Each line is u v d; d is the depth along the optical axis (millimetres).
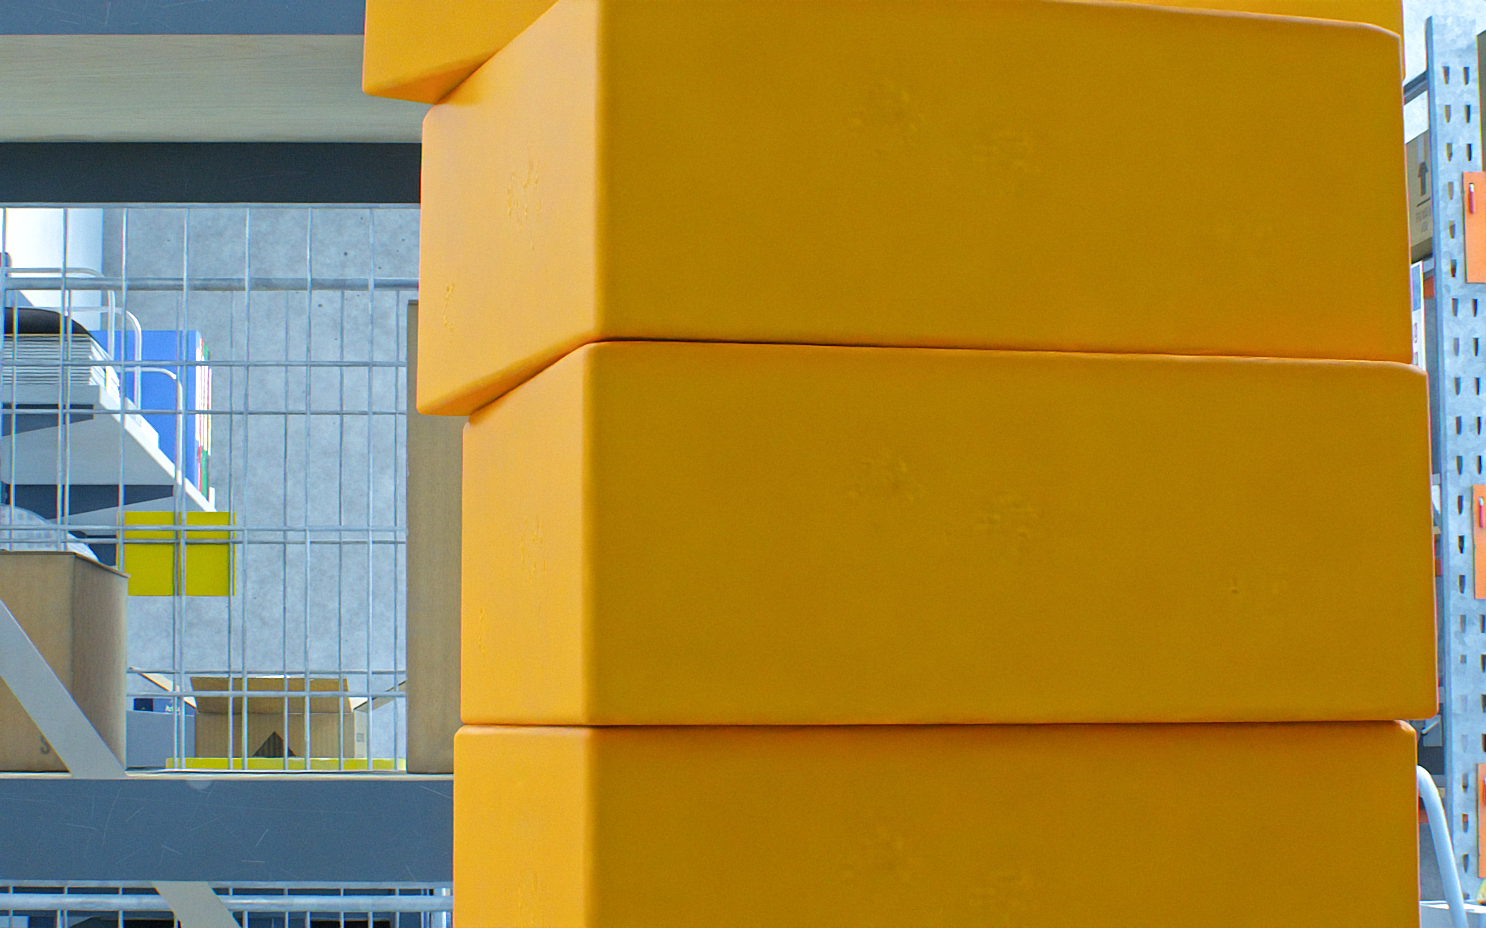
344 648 6852
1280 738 394
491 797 436
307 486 3186
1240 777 392
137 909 3130
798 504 375
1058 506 382
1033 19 390
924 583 377
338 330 6912
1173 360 387
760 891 376
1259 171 398
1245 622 386
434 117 460
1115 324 390
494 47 431
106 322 6864
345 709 4398
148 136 2079
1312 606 388
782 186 378
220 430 6867
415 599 1698
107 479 4960
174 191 2098
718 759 377
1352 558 390
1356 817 396
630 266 372
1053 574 381
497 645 431
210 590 3803
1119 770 389
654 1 376
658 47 375
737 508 373
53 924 5627
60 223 6124
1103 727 389
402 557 6881
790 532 374
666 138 375
